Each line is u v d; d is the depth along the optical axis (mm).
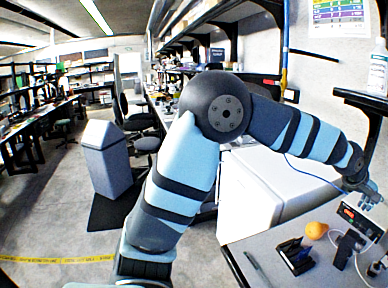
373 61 368
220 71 205
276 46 1343
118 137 1859
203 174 216
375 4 508
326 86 983
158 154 253
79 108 4897
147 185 238
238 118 194
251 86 1790
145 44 7543
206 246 1400
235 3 1051
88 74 7225
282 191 760
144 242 232
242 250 545
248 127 214
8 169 2063
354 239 370
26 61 5939
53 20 3392
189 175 213
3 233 1181
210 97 185
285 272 450
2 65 1948
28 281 851
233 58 1781
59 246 1257
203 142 203
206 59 1941
